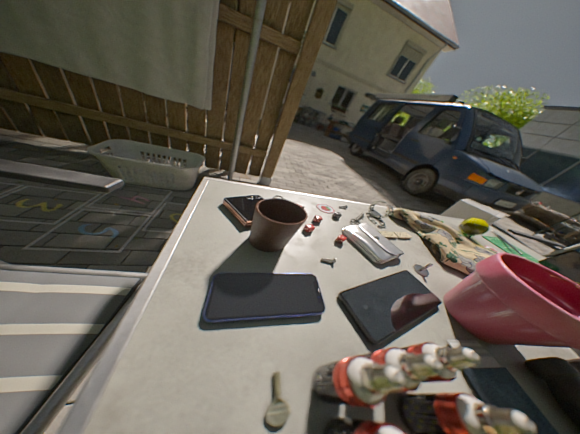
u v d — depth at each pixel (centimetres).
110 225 94.5
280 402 14.2
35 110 122.6
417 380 12.9
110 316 32.5
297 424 13.8
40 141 138.8
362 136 510.1
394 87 909.8
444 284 34.4
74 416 11.3
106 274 37.5
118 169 116.0
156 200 121.2
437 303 28.0
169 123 140.4
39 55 88.5
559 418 19.8
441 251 41.2
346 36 741.1
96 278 36.5
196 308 18.4
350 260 32.1
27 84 112.8
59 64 91.8
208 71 105.4
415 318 24.4
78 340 28.8
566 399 20.0
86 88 118.2
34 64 106.9
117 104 126.9
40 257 72.5
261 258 26.5
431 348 15.6
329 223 41.0
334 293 25.1
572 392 19.9
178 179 129.1
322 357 18.1
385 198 280.3
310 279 24.9
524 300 20.0
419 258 39.7
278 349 17.5
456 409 12.8
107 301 33.9
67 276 35.5
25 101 115.4
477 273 25.4
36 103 116.9
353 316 22.2
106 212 100.7
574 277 52.6
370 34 747.6
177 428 12.0
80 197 104.3
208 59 101.3
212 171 182.5
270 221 22.4
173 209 118.7
